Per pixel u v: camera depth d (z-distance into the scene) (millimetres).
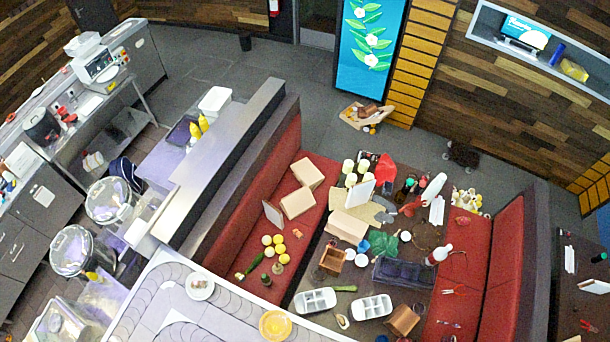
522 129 2502
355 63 3099
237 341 1137
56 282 2203
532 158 2691
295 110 2053
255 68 3969
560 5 1449
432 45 2276
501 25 2006
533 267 1272
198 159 1595
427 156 3014
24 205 1876
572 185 2578
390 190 1867
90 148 2910
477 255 1900
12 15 2692
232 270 1910
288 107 1935
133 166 2642
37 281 2186
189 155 1614
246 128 1654
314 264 1652
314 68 3937
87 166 2653
